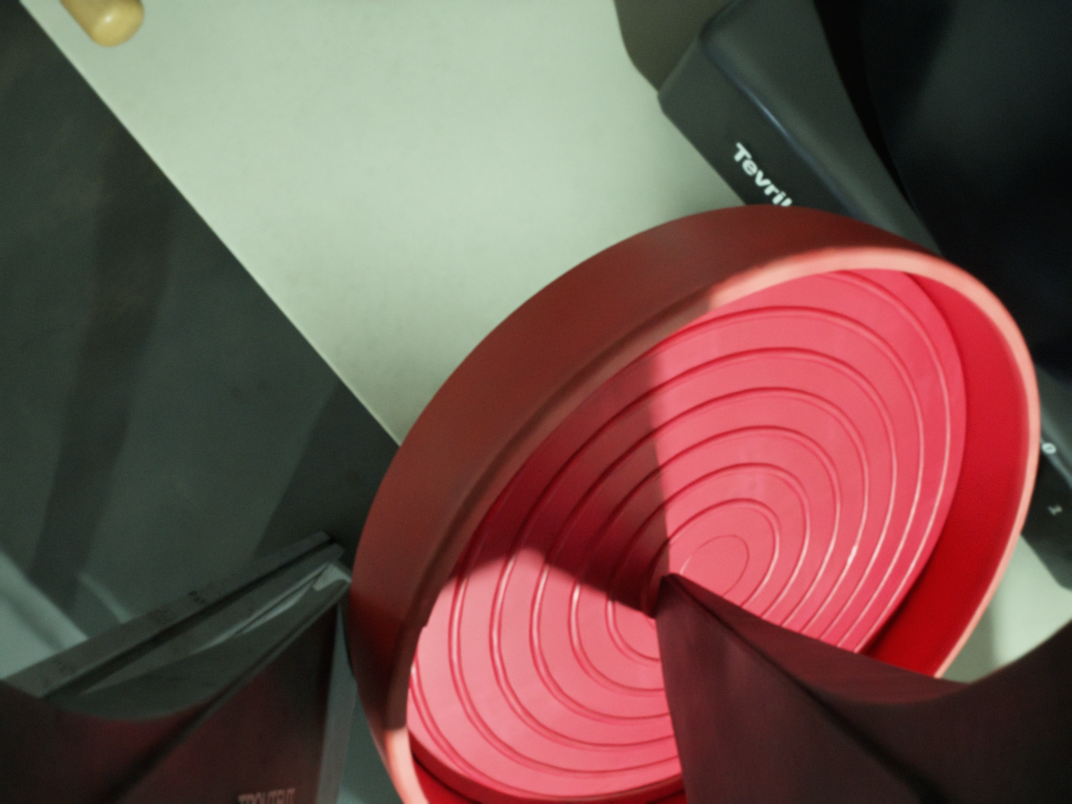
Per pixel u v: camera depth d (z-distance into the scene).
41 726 0.053
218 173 0.353
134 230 1.228
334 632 0.129
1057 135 0.198
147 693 0.083
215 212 0.352
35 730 0.052
